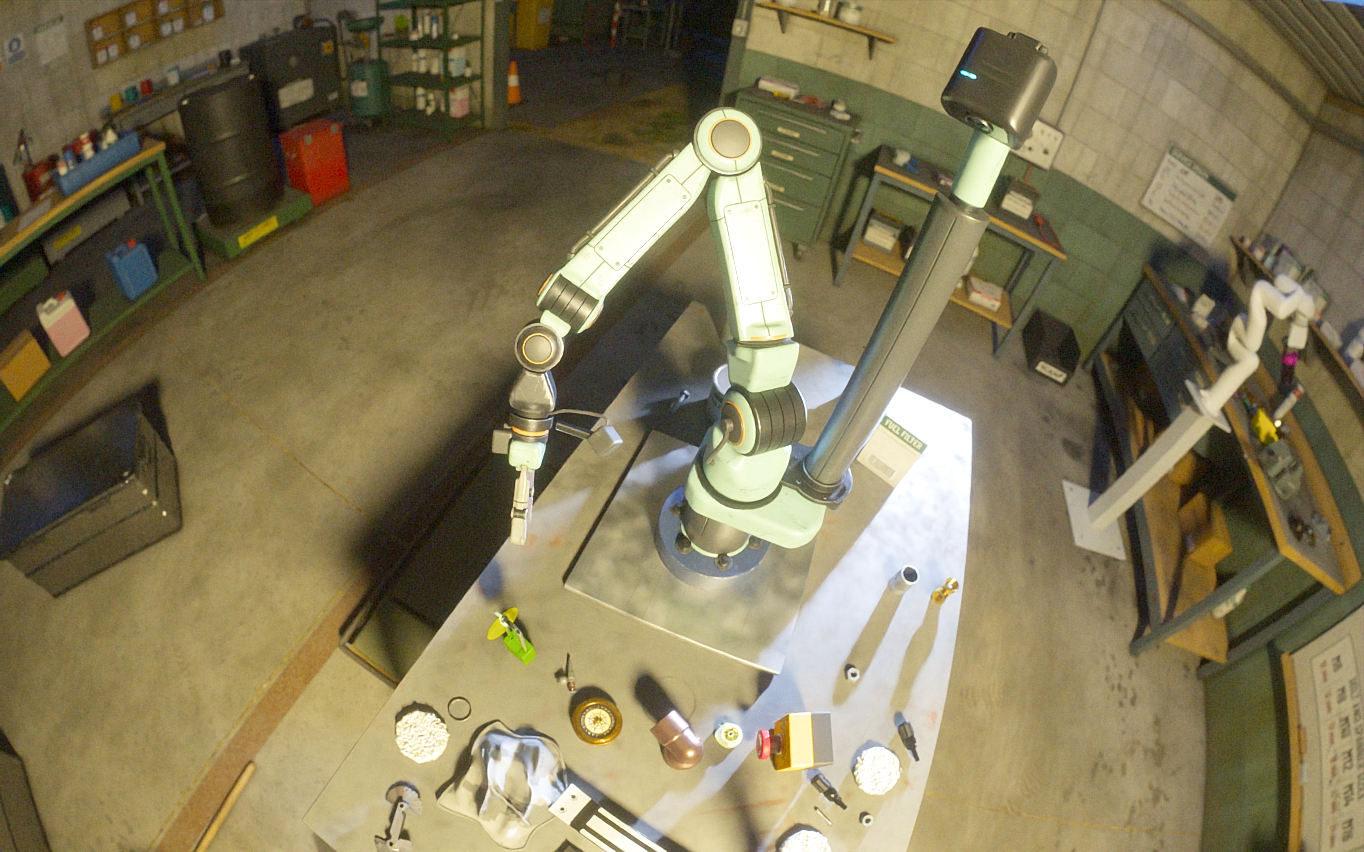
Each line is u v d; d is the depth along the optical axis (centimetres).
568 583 70.0
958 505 90.0
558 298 48.4
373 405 190.9
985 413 239.2
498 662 61.6
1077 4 166.9
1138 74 170.4
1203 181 178.7
